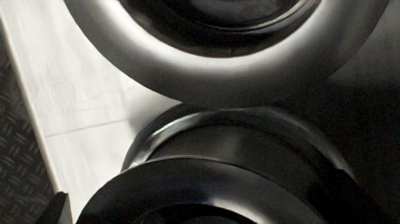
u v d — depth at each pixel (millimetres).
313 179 189
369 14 141
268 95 153
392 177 195
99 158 216
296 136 191
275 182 161
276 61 150
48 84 210
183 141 193
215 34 161
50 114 214
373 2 140
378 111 189
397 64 182
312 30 145
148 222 190
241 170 162
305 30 145
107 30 156
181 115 198
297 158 190
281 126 191
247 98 155
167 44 154
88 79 206
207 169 164
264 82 152
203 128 196
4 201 1401
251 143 187
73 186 222
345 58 146
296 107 194
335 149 193
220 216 183
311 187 185
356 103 189
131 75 159
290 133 192
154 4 162
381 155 193
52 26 202
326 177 194
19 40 206
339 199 184
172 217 187
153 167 167
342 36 144
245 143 186
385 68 183
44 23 202
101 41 157
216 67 153
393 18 178
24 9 202
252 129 193
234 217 183
